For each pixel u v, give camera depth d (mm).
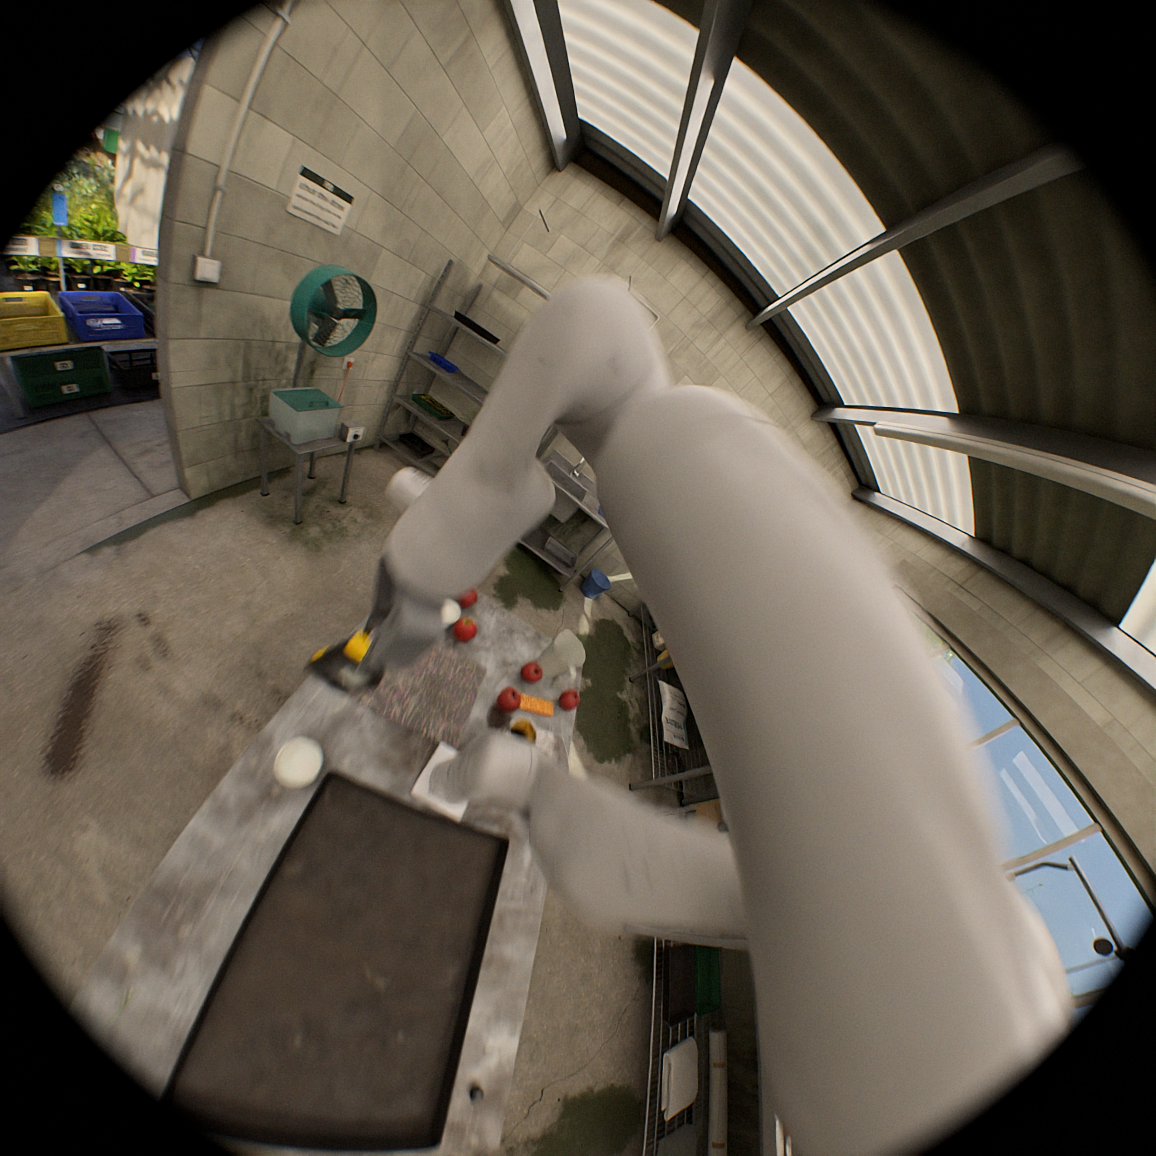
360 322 921
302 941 163
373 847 323
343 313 773
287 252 508
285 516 1216
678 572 62
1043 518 469
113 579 425
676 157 576
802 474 51
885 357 895
